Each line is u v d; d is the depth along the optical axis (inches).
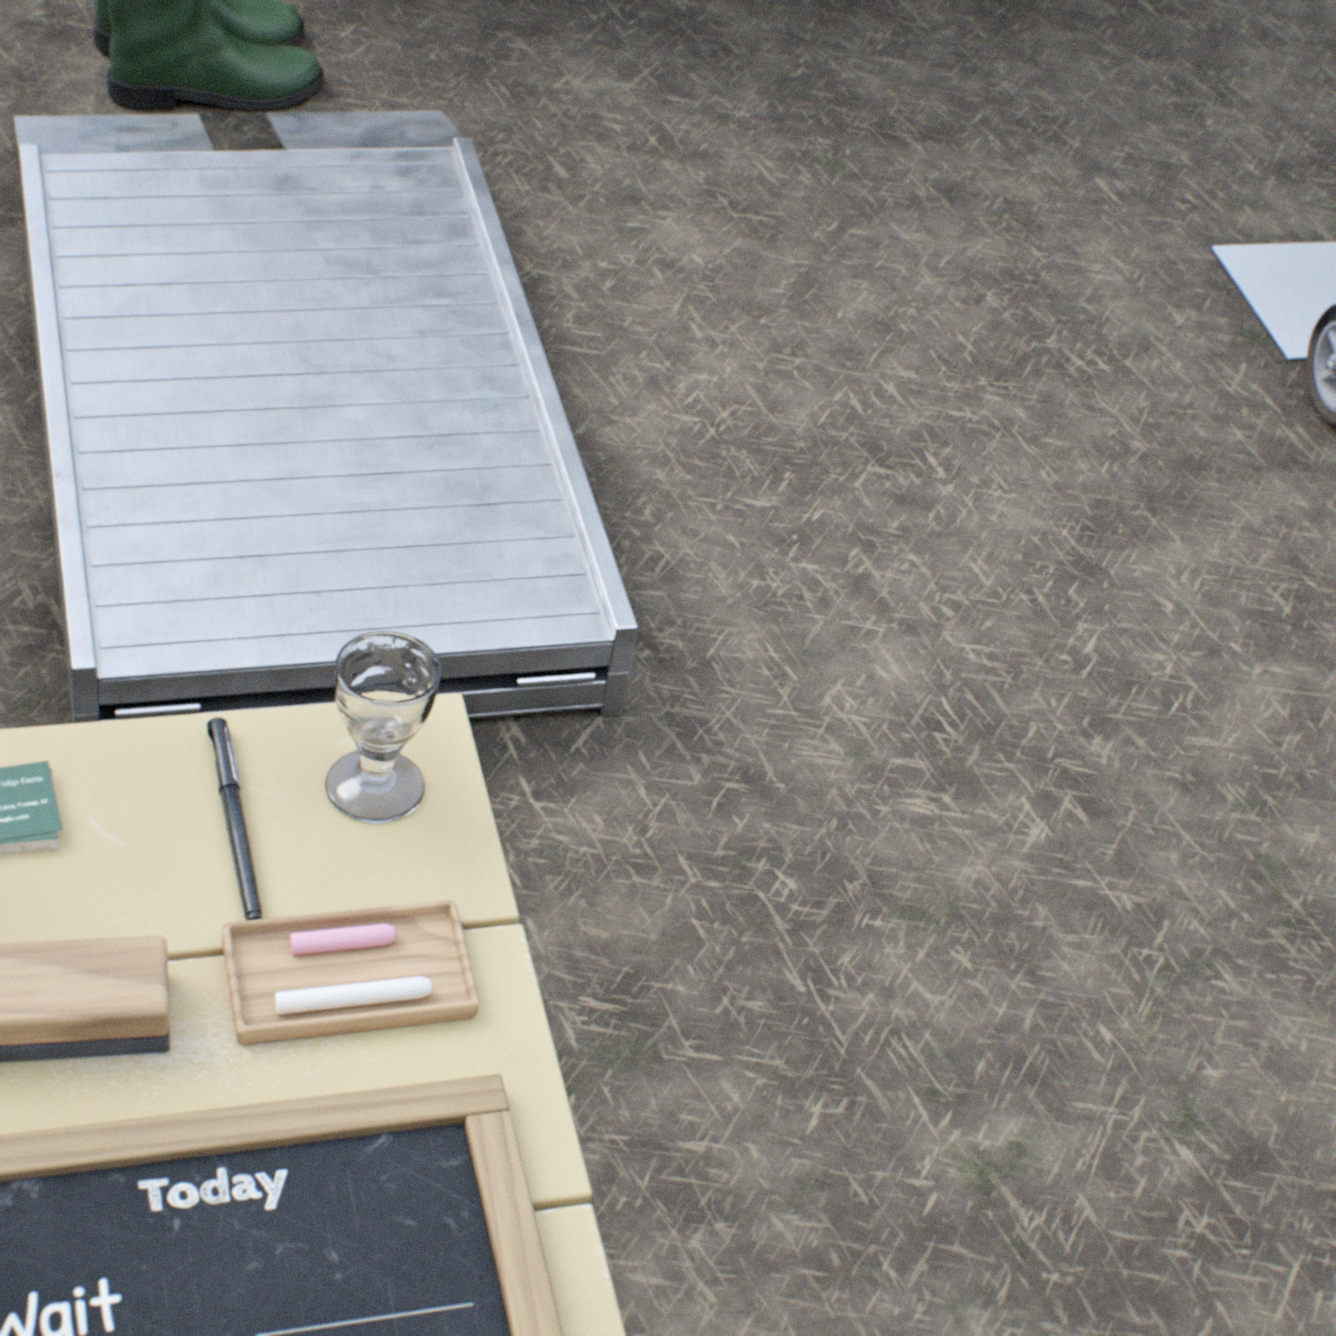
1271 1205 84.86
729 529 107.96
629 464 110.39
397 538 97.59
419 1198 43.29
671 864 92.80
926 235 127.92
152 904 47.77
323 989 46.11
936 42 143.57
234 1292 41.42
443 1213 43.13
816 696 100.77
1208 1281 82.19
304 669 91.95
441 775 51.37
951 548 109.09
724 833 94.37
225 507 97.56
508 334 108.75
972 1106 86.27
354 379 104.83
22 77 127.30
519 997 47.31
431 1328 41.43
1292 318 126.40
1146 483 114.61
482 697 95.56
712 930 90.65
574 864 92.13
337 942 47.08
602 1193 81.49
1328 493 115.98
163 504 97.19
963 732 100.38
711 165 130.13
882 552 108.22
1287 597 109.77
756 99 135.88
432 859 49.61
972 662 103.64
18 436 106.05
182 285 108.14
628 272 121.66
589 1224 43.74
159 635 91.58
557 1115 45.39
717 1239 80.78
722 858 93.39
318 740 51.64
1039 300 124.83
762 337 119.10
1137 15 149.59
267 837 49.45
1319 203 135.86
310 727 51.88
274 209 113.49
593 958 88.89
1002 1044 88.53
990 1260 81.63
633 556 105.73
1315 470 117.21
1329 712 104.39
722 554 106.63
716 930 90.68
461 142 118.86
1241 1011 91.25
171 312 106.45
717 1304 78.97
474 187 116.08
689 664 101.15
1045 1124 86.12
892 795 97.13
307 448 100.98
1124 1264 82.23
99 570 93.86
